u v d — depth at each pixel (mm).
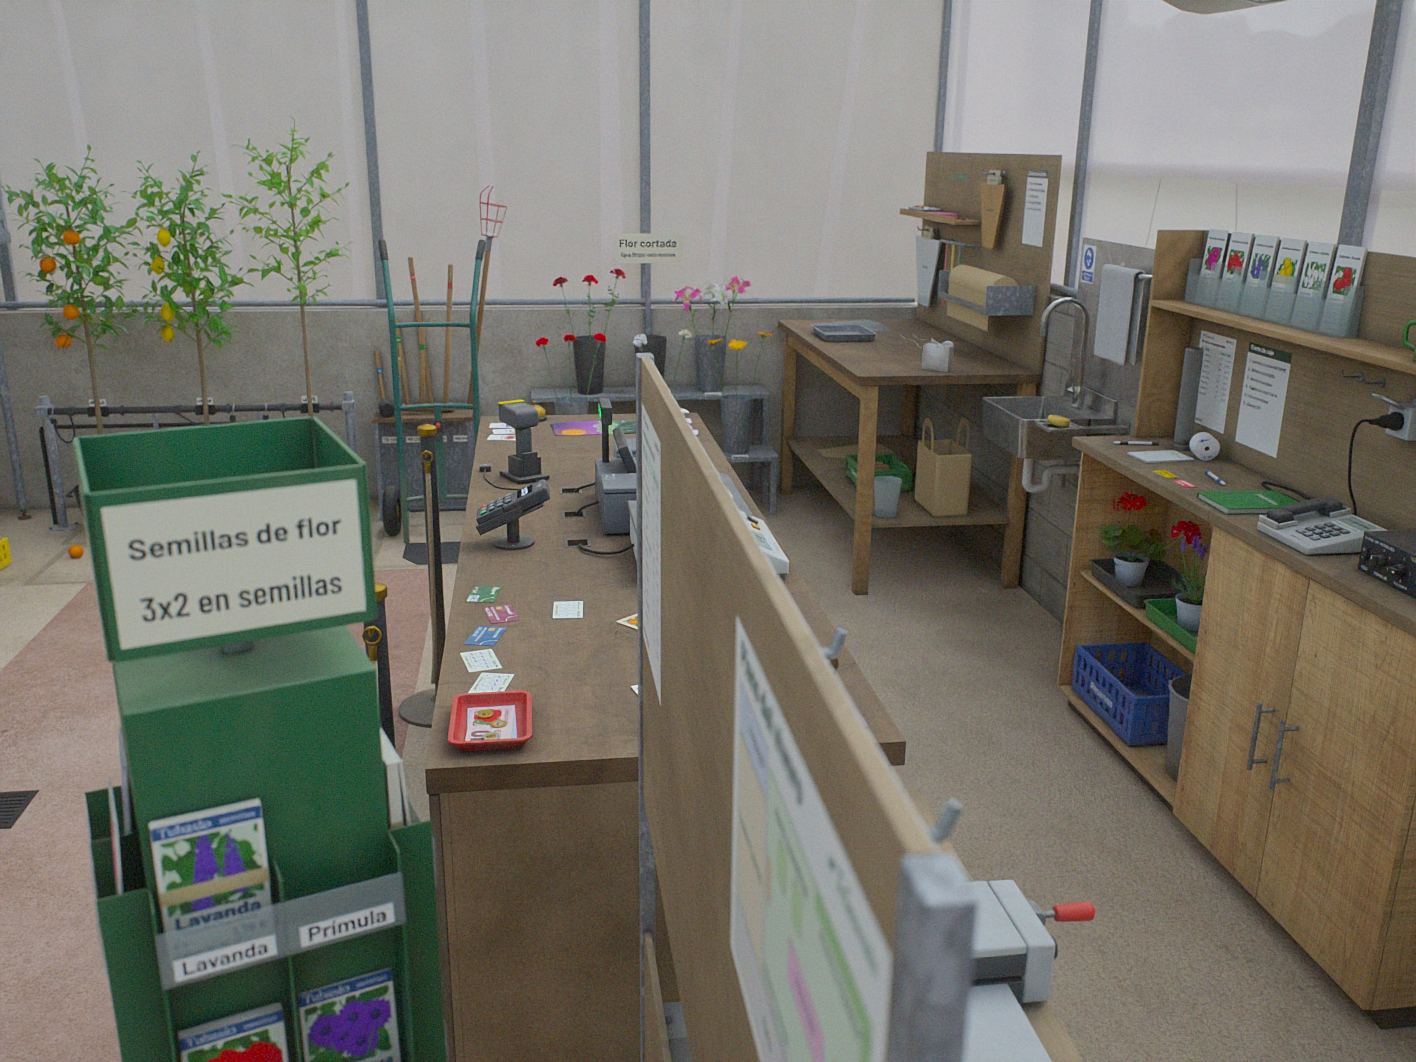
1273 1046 2512
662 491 1267
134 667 931
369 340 6004
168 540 834
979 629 4665
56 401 5881
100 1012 2567
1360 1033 2552
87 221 5132
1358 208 3073
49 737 3736
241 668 932
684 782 1153
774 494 6038
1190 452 3596
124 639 837
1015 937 1279
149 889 897
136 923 900
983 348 5389
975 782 3541
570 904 1830
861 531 4921
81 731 3777
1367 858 2498
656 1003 1565
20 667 4225
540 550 2661
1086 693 3869
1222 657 3006
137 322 5826
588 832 1798
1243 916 2937
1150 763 3512
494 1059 1893
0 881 3013
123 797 1022
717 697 917
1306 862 2700
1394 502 2846
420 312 5989
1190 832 3296
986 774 3587
